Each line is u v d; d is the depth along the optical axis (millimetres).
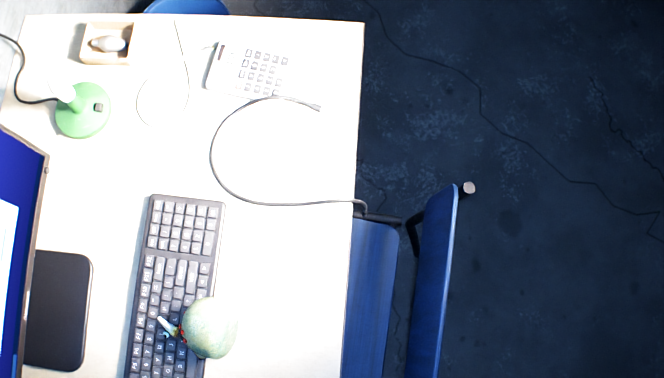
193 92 1128
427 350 1026
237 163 1094
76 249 1055
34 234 924
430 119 1910
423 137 1896
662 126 1910
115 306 1031
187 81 1133
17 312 871
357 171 1869
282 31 1158
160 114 1117
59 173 1089
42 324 1009
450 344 1743
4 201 834
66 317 1013
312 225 1067
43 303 1018
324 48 1149
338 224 1068
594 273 1792
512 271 1795
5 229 838
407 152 1884
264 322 1026
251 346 1016
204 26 1162
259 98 1104
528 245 1814
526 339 1745
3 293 833
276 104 1116
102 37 1123
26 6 1177
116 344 1014
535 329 1752
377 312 1325
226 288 1040
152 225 1041
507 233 1823
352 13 2001
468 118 1912
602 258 1803
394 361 1732
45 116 1117
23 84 1134
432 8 2007
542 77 1948
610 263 1799
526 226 1828
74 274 1032
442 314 996
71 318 1013
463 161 1877
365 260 1353
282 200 1078
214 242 1046
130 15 1169
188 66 1133
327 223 1068
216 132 1102
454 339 1746
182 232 1047
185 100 1124
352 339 1311
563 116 1915
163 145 1102
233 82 1114
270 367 1008
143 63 1143
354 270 1347
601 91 1938
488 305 1770
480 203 1845
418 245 1643
